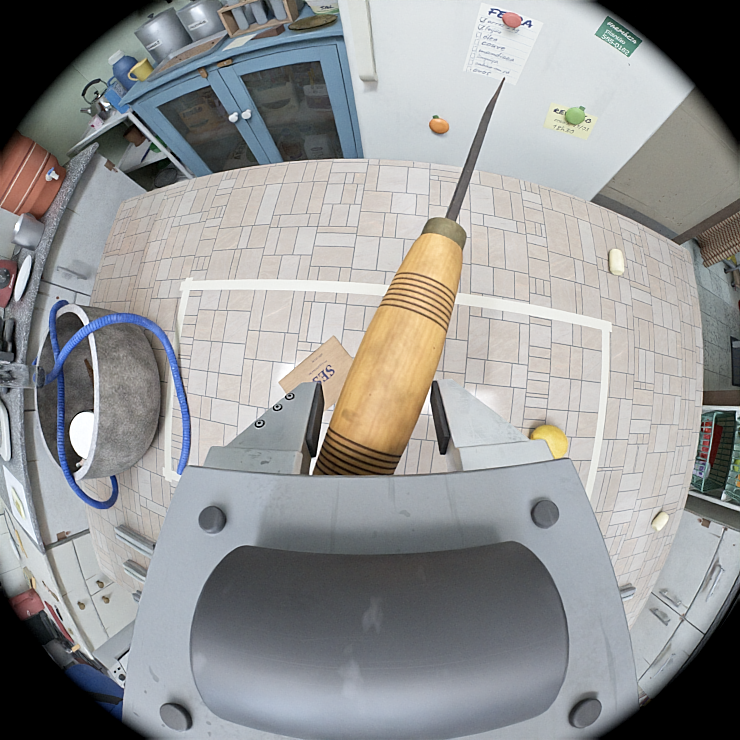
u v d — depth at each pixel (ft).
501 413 1.400
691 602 1.132
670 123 1.247
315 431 0.314
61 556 1.520
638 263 1.369
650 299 1.350
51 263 1.560
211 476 0.189
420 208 1.493
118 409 1.070
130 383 1.158
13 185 0.795
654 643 1.280
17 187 0.859
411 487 0.185
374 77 1.040
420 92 1.203
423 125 1.496
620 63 0.470
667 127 1.336
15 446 1.285
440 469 1.406
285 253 1.532
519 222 1.447
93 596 1.782
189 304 1.564
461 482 0.185
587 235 1.410
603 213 1.407
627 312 1.364
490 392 1.410
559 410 1.374
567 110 0.985
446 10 0.576
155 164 3.799
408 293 0.326
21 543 1.260
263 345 1.508
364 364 0.325
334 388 1.451
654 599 1.771
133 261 1.639
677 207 2.511
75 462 1.129
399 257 1.483
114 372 1.060
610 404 1.347
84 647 1.138
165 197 1.656
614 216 1.399
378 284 1.482
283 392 1.485
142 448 1.298
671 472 1.260
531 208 1.447
